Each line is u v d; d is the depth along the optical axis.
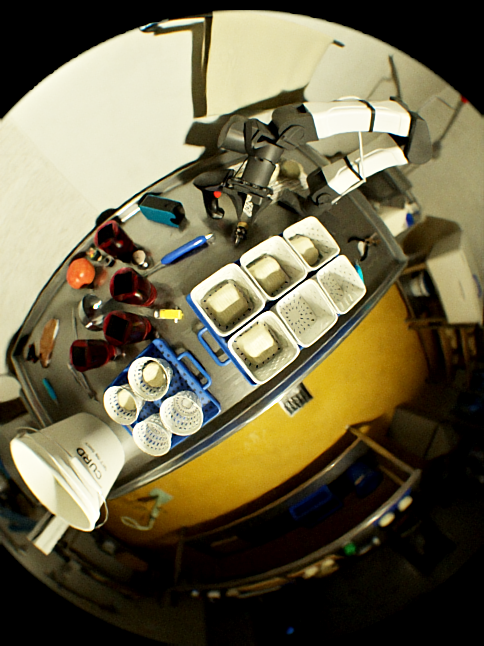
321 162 0.457
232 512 1.289
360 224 0.484
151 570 0.934
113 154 0.221
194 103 0.196
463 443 1.316
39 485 0.148
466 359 0.857
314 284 0.369
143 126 0.197
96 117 0.097
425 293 1.176
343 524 1.470
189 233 0.423
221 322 0.401
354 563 1.656
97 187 0.274
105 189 0.299
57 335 0.375
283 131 0.168
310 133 0.165
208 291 0.408
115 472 0.322
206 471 1.267
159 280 0.416
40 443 0.164
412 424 1.166
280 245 0.374
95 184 0.261
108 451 0.329
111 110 0.104
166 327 0.418
